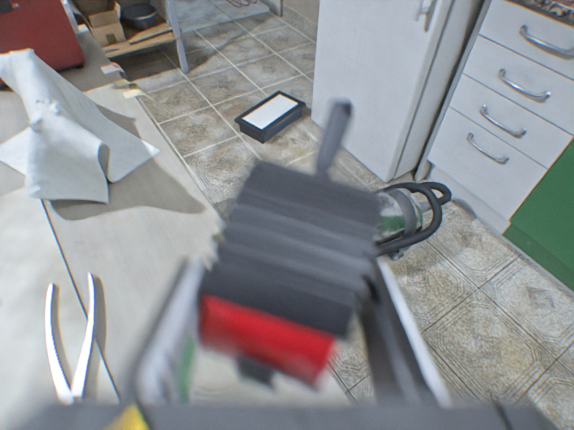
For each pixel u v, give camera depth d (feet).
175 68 7.768
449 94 4.563
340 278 0.351
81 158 1.658
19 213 1.817
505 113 4.063
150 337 0.301
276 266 0.353
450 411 0.209
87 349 1.367
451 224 5.224
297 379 0.387
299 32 8.993
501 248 4.976
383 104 4.814
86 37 3.046
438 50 4.024
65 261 1.661
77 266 1.646
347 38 4.839
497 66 3.910
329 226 0.372
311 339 0.357
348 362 3.963
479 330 4.225
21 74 1.855
